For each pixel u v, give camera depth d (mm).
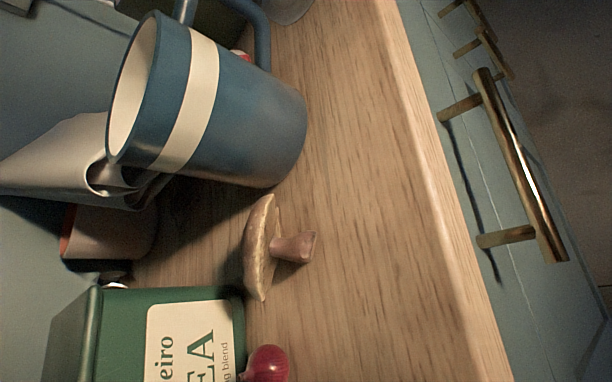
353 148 166
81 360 139
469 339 110
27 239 344
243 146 167
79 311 158
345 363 145
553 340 257
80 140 274
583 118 799
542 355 221
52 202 371
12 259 330
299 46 220
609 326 559
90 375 139
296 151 190
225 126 155
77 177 203
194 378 167
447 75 331
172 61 134
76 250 305
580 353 348
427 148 142
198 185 298
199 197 289
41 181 235
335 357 149
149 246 348
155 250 348
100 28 491
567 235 663
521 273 260
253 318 200
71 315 170
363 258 149
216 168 171
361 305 145
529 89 900
